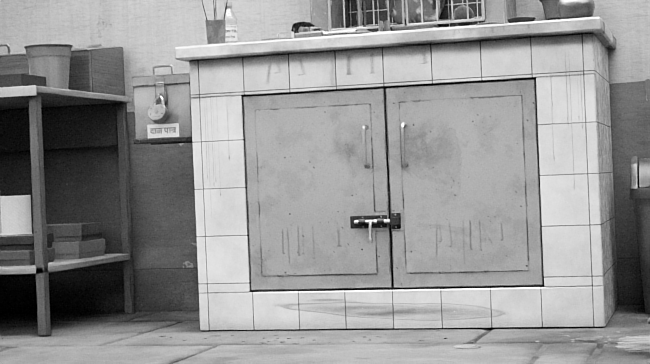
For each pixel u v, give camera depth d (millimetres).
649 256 4160
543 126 3925
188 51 4173
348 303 4095
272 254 4161
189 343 3918
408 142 4037
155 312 4967
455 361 3325
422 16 4371
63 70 4511
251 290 4201
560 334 3779
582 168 3896
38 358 3719
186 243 4914
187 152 4908
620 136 4481
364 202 4077
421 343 3716
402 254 4050
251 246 4182
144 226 4959
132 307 4899
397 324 4054
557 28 3860
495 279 3974
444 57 4002
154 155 4944
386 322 4063
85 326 4543
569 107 3903
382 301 4066
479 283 3987
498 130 3962
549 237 3925
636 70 4464
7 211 4593
